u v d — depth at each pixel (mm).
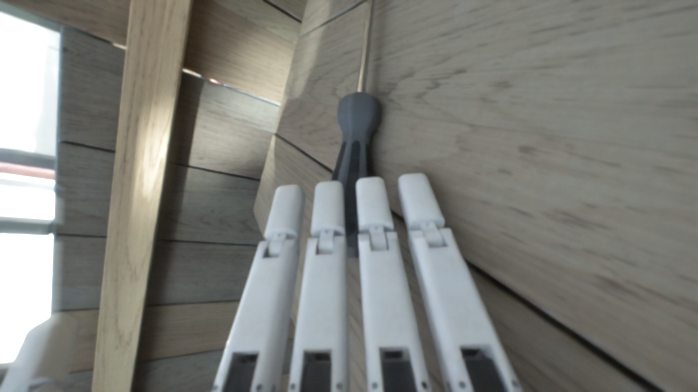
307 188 248
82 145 358
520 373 79
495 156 97
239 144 446
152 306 488
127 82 324
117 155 348
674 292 58
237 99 418
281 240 97
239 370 64
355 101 149
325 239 94
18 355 85
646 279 61
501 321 86
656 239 61
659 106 64
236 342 68
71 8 303
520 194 87
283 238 98
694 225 57
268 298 77
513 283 85
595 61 76
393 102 155
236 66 400
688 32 62
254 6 381
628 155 67
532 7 94
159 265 464
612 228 67
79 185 369
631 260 64
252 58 406
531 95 89
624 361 62
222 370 63
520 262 84
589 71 77
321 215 101
